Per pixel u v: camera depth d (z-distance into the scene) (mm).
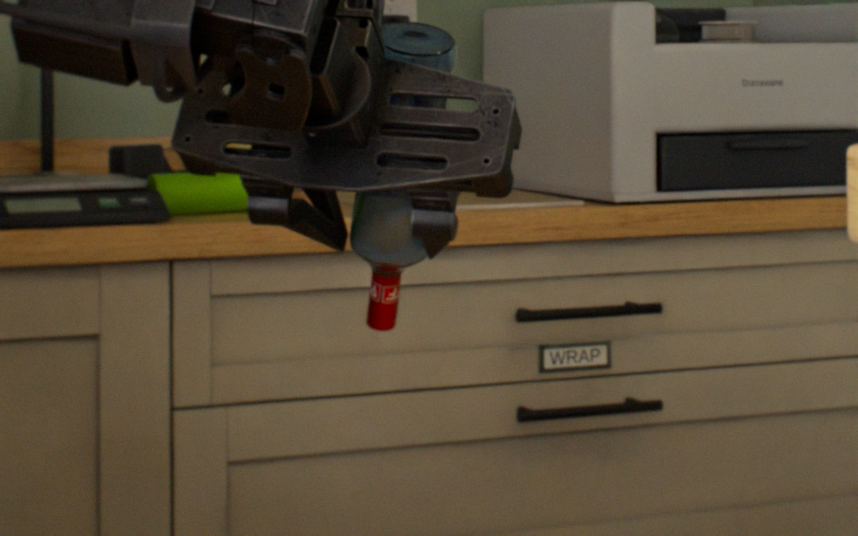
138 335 2115
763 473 2409
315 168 929
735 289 2400
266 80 856
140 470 2113
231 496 2158
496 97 936
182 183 2222
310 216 993
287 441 2175
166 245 2109
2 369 2069
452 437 2249
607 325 2334
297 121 882
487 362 2267
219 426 2147
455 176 918
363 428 2209
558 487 2306
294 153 935
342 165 928
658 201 2375
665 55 2341
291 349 2187
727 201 2369
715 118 2364
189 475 2133
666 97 2340
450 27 2690
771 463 2414
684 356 2363
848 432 2456
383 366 2219
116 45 820
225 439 2149
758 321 2411
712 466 2383
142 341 2117
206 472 2140
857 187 649
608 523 2320
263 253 2149
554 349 2297
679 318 2370
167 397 2126
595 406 2271
